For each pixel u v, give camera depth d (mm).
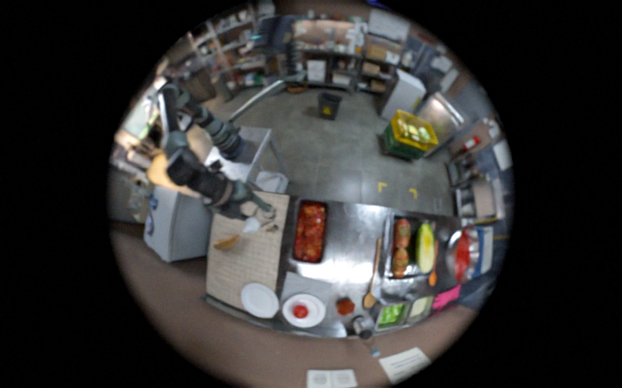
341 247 540
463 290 462
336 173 1572
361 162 1613
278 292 487
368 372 159
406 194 1491
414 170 1587
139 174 1430
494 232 613
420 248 455
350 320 439
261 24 80
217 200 172
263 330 385
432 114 1092
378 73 1620
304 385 126
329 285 495
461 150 1371
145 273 296
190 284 501
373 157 1634
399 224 511
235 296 472
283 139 1722
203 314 332
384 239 543
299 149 1670
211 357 136
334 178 1555
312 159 1627
